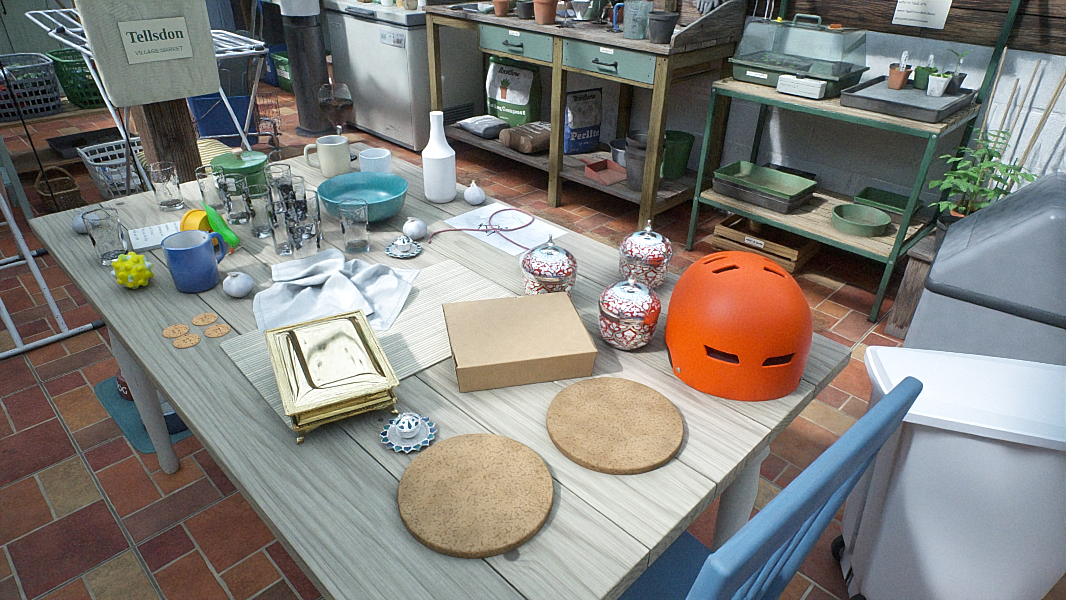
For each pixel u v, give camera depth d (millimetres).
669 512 783
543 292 1142
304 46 4212
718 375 953
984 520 1246
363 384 881
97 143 3777
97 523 1675
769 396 962
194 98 3923
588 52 2997
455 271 1284
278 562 1587
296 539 738
